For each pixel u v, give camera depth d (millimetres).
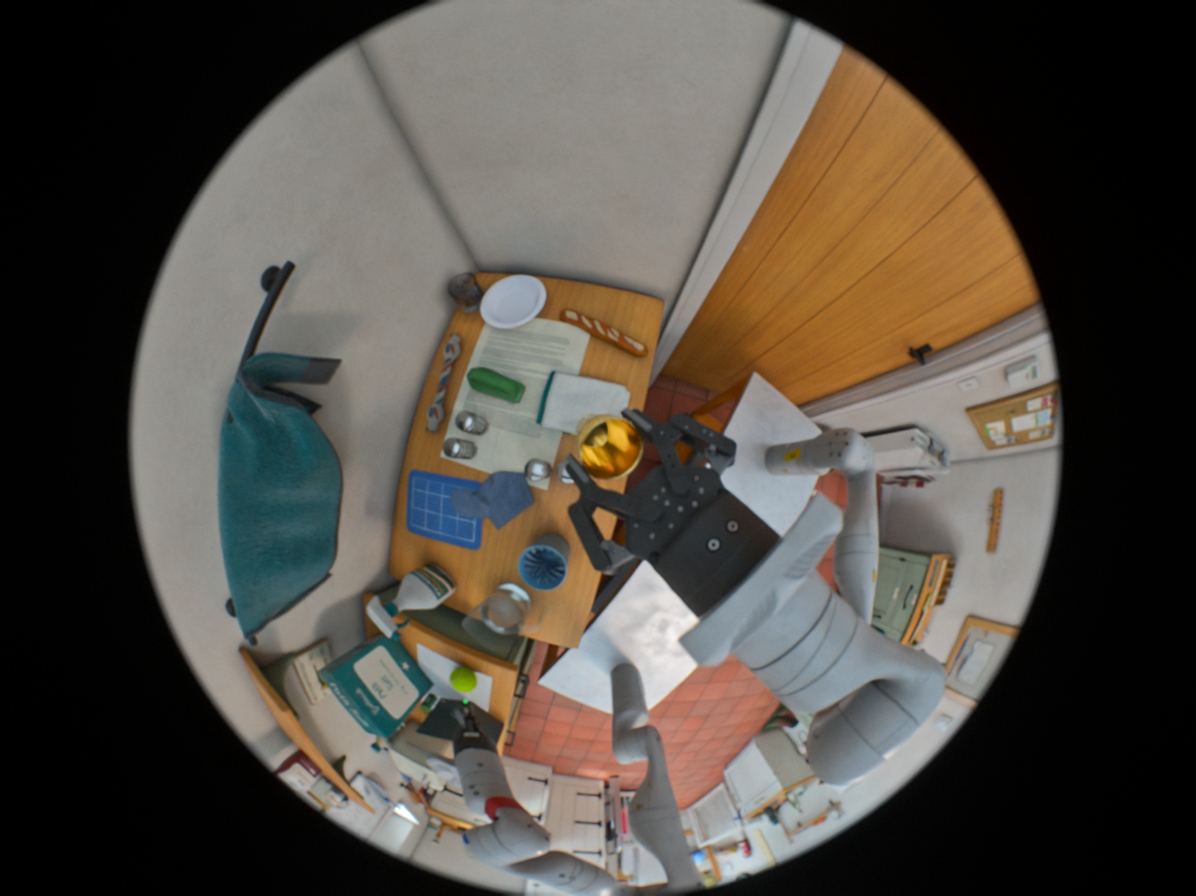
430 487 597
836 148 117
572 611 559
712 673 1175
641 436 232
